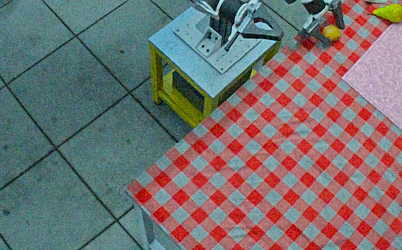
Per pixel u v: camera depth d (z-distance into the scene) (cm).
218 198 119.3
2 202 192.6
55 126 212.9
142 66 230.5
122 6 250.5
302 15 246.4
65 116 215.7
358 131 128.8
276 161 124.7
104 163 203.2
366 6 153.4
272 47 182.4
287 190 120.0
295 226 114.5
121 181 198.6
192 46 178.5
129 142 208.7
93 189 196.6
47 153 205.7
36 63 232.1
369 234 112.2
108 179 199.1
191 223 115.7
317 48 144.5
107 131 211.6
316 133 128.9
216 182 121.8
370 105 133.2
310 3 136.9
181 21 186.1
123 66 230.6
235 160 125.1
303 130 129.5
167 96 206.0
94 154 205.5
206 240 113.2
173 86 207.1
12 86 224.4
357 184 120.1
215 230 114.6
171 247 182.6
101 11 248.9
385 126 129.3
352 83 137.0
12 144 207.6
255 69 228.8
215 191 120.4
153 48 183.2
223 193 120.0
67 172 200.7
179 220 116.2
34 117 215.4
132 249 182.2
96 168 201.9
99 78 226.8
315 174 122.2
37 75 227.8
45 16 247.4
